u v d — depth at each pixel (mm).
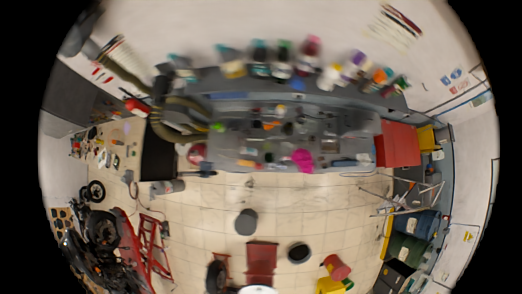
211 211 1888
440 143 807
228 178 1979
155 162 1451
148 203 1866
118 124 1214
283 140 1158
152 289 882
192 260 1708
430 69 348
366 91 607
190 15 326
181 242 1767
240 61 544
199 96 1027
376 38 373
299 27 433
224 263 1626
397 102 659
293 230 1850
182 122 1076
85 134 1197
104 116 955
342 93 652
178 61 473
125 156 1138
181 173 753
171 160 1822
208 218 1867
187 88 654
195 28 402
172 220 1835
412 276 736
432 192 992
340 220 1867
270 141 1156
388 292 955
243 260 1749
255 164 1089
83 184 1541
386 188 1942
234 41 519
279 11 360
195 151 1310
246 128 1172
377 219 1845
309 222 1871
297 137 1164
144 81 679
